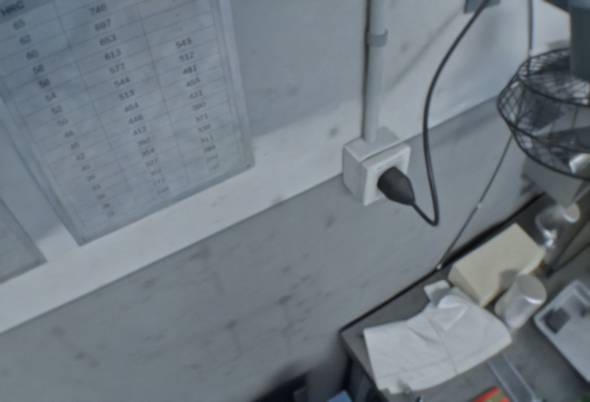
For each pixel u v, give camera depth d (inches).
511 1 21.95
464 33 18.62
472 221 39.55
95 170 15.88
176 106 15.98
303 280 29.52
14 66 11.91
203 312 25.98
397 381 34.32
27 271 17.08
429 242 36.90
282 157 20.79
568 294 37.18
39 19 11.47
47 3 11.31
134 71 14.24
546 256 40.71
